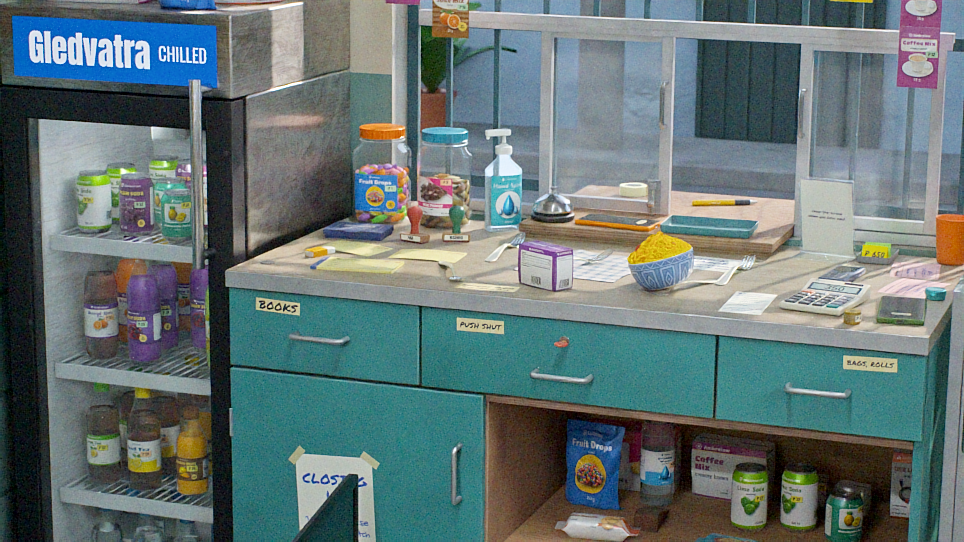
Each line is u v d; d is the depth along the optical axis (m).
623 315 3.377
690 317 3.337
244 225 3.737
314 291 3.570
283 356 3.624
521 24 4.018
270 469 3.680
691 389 3.367
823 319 3.311
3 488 4.020
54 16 3.743
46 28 3.753
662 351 3.372
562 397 3.451
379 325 3.545
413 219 3.856
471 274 3.608
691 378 3.363
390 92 4.112
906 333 3.227
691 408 3.374
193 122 3.612
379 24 4.091
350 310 3.559
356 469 3.618
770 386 3.319
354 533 3.518
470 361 3.498
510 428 3.642
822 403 3.293
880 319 3.288
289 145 3.885
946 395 3.477
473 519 3.557
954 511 3.357
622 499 3.889
